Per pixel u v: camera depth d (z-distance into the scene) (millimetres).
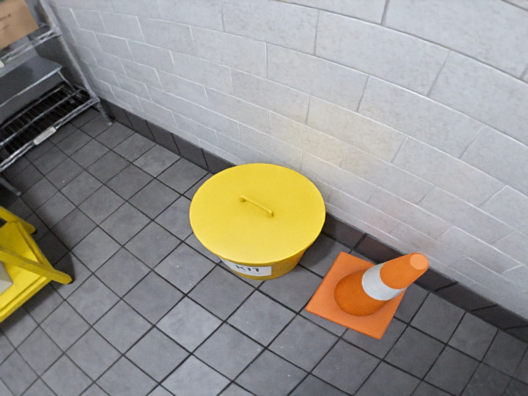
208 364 833
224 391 783
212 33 578
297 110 645
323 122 629
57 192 1205
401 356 823
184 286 977
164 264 1021
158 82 892
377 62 430
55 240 1074
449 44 333
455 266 757
